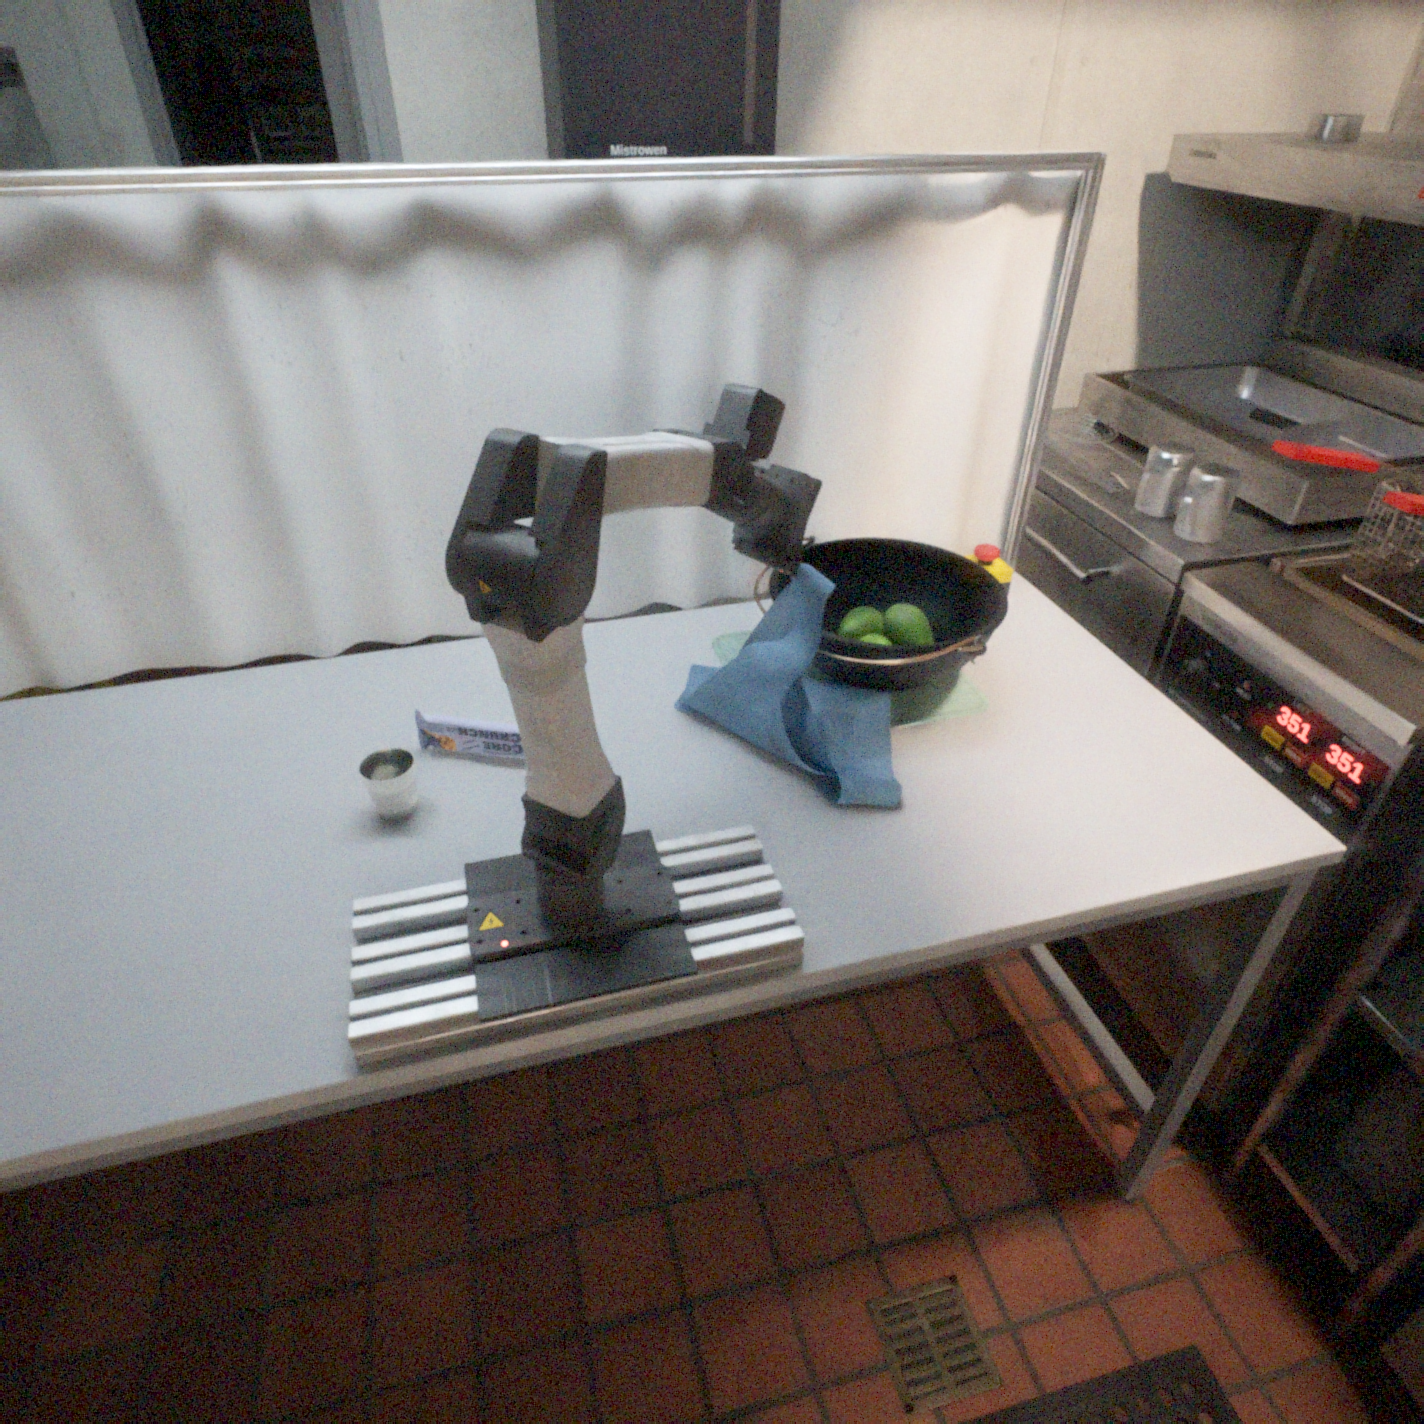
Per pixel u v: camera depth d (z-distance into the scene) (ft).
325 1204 4.954
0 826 3.488
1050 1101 5.468
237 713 4.087
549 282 3.867
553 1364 4.360
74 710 4.097
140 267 3.457
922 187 4.069
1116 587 5.077
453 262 3.705
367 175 3.388
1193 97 5.631
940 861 3.373
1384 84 5.889
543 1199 4.984
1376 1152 4.402
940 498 4.964
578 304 3.924
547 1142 5.243
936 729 4.029
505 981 2.740
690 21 4.115
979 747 3.927
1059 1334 4.478
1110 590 5.130
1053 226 4.320
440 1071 2.732
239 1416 4.186
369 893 3.226
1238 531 4.845
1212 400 6.384
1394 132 6.022
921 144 5.385
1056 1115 5.396
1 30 11.656
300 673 4.351
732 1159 5.171
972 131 5.416
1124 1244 4.815
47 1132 2.510
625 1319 4.517
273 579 4.265
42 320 3.471
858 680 3.963
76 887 3.239
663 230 3.885
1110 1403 4.227
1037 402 4.724
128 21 11.890
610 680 4.322
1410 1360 3.952
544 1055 2.877
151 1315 4.516
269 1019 2.806
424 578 4.465
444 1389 4.276
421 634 4.603
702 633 4.675
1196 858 3.395
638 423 4.323
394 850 3.399
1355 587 4.725
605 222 3.768
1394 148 4.720
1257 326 6.647
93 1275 4.660
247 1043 2.738
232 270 3.509
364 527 4.230
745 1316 4.531
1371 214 4.451
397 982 2.854
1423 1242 3.937
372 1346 4.415
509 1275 4.675
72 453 3.756
